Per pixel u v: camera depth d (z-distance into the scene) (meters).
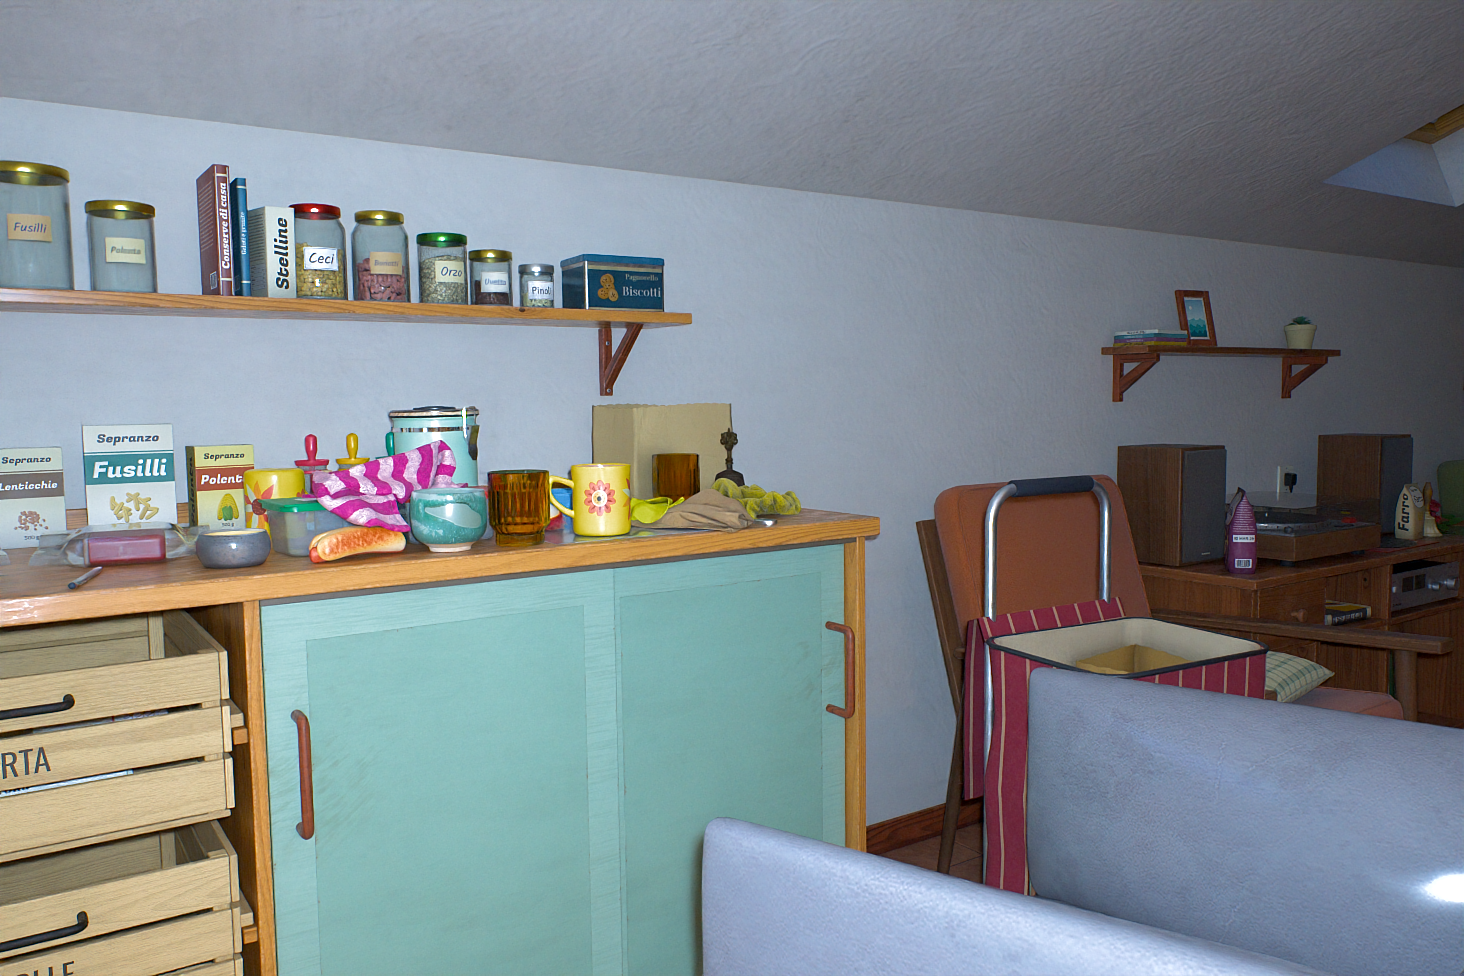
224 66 1.626
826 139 2.203
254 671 1.313
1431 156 3.434
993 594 1.714
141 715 1.556
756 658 1.762
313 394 1.851
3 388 1.610
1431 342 4.002
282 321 1.817
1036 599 2.487
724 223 2.285
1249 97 2.418
